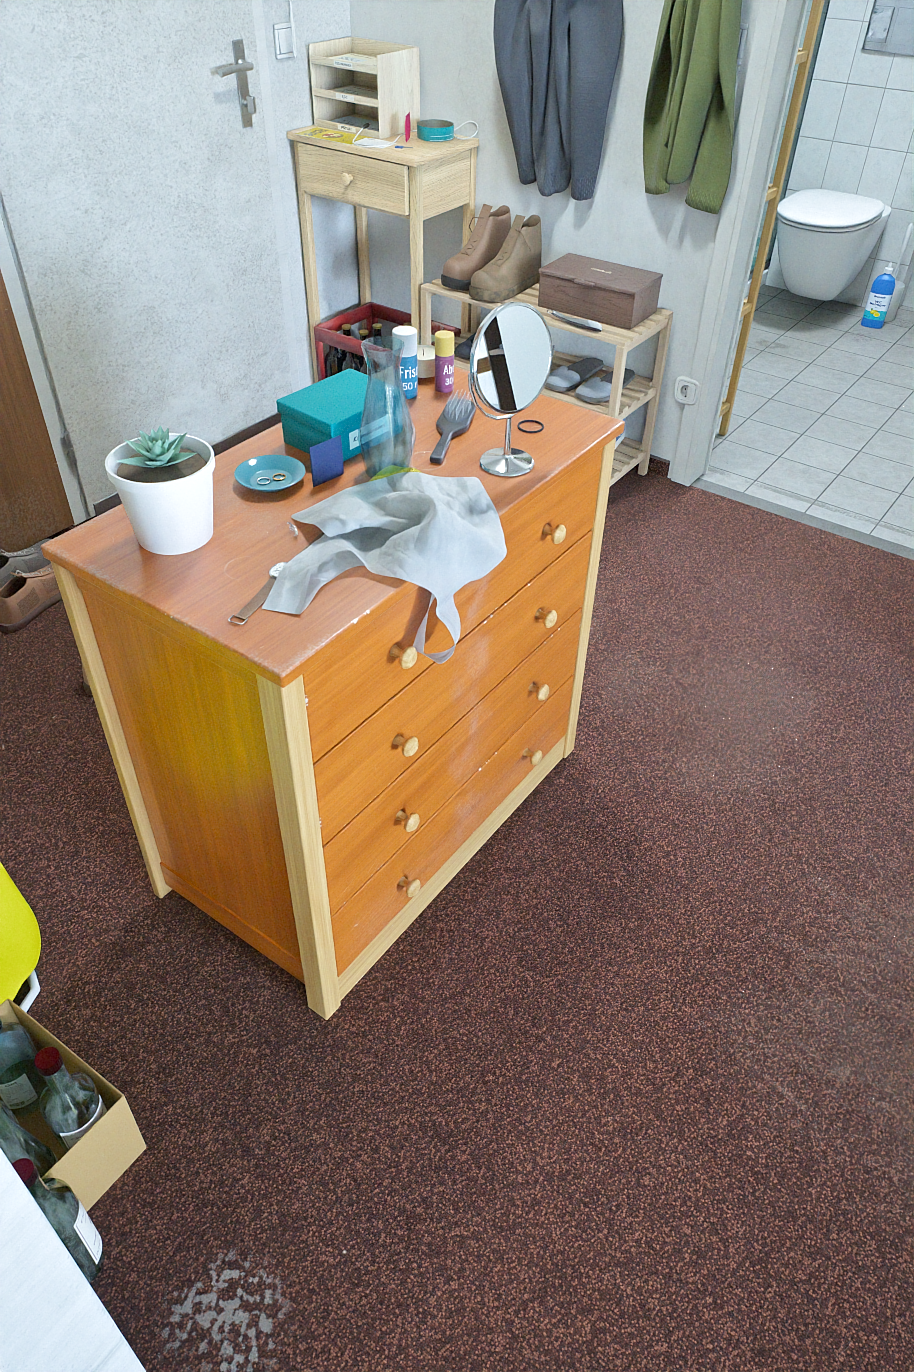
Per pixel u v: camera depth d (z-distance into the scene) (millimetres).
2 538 2644
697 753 2191
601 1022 1691
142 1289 1377
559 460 1555
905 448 3304
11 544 2674
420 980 1746
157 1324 1346
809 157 4102
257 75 2732
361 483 1489
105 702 1537
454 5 2739
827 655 2463
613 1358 1325
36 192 2358
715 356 2817
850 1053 1658
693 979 1758
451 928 1830
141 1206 1457
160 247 2696
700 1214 1462
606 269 2751
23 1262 568
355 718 1352
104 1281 1383
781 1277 1402
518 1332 1345
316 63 2856
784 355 3880
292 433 1556
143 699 1481
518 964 1774
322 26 2879
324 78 2928
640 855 1969
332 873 1484
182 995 1717
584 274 2718
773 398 3584
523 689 1812
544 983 1746
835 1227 1453
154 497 1258
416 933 1820
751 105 2416
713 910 1872
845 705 2322
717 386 2934
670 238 2719
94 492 2844
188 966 1760
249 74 2710
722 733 2242
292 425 1545
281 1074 1611
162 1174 1491
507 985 1742
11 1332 588
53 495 2720
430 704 1524
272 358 3208
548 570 1685
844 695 2349
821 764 2172
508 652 1688
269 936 1694
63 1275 610
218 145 2718
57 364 2583
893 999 1737
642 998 1728
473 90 2836
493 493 1474
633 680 2377
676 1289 1387
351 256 3357
